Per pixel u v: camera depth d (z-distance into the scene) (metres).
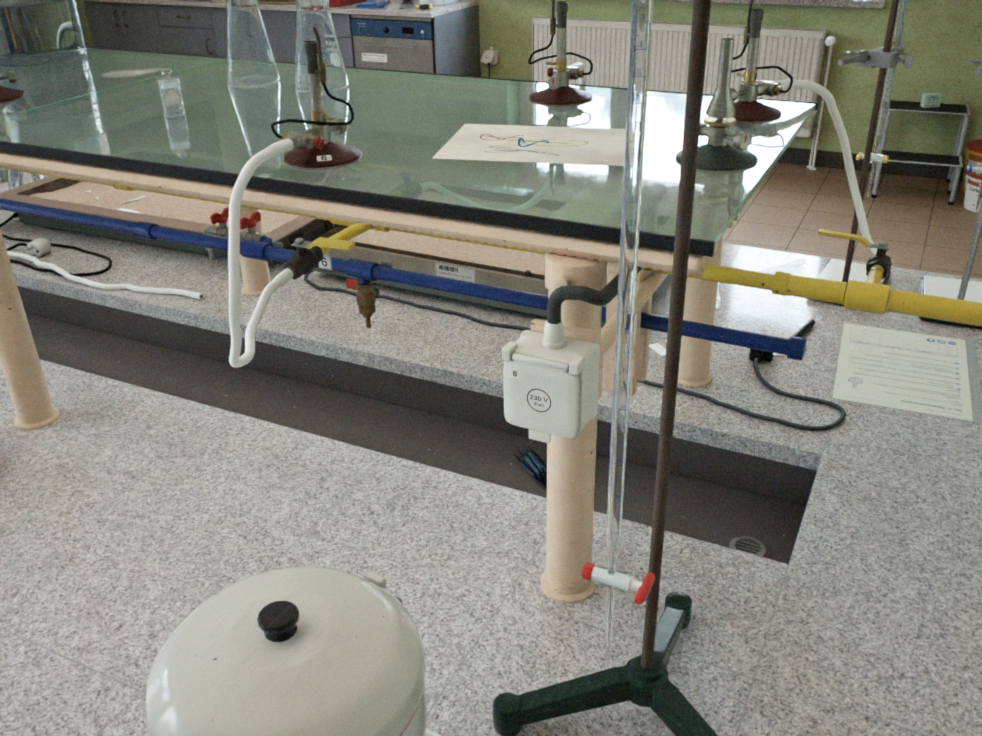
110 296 1.948
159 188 1.122
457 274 1.824
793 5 5.214
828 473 1.324
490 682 1.000
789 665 1.011
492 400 1.605
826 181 5.327
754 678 0.996
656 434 1.483
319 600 0.734
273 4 6.111
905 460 1.348
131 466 1.381
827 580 1.128
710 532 1.368
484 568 1.162
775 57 5.306
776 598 1.103
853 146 5.452
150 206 2.275
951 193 4.894
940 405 1.478
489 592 1.123
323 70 1.061
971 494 1.273
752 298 1.856
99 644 1.063
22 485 1.344
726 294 1.876
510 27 6.072
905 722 0.941
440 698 0.982
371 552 1.194
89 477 1.358
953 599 1.094
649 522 1.392
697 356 1.527
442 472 1.348
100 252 2.167
